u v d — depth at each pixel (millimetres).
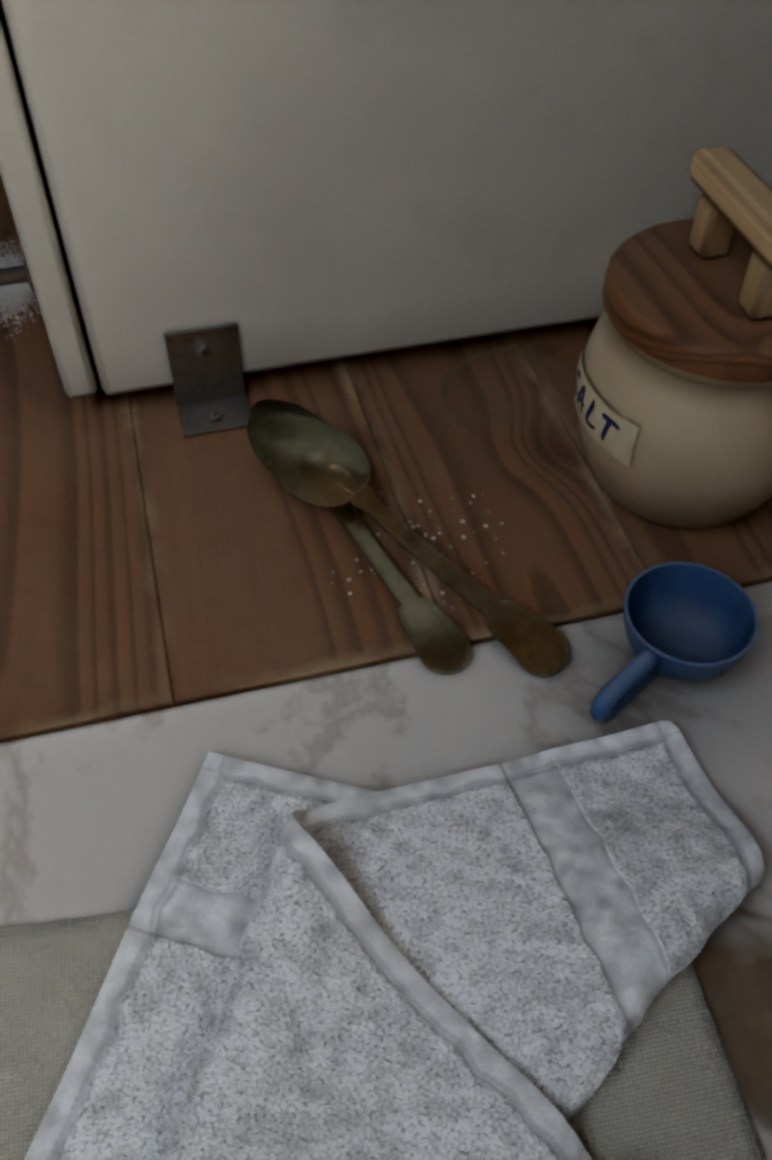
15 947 375
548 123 510
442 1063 337
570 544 513
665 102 517
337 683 458
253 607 486
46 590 492
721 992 369
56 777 426
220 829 405
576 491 538
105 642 472
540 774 420
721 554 510
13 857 402
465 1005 355
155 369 561
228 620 481
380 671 462
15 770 428
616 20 478
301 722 444
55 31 420
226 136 473
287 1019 341
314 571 501
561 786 415
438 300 575
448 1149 319
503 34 470
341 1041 342
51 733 441
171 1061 346
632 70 499
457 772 428
